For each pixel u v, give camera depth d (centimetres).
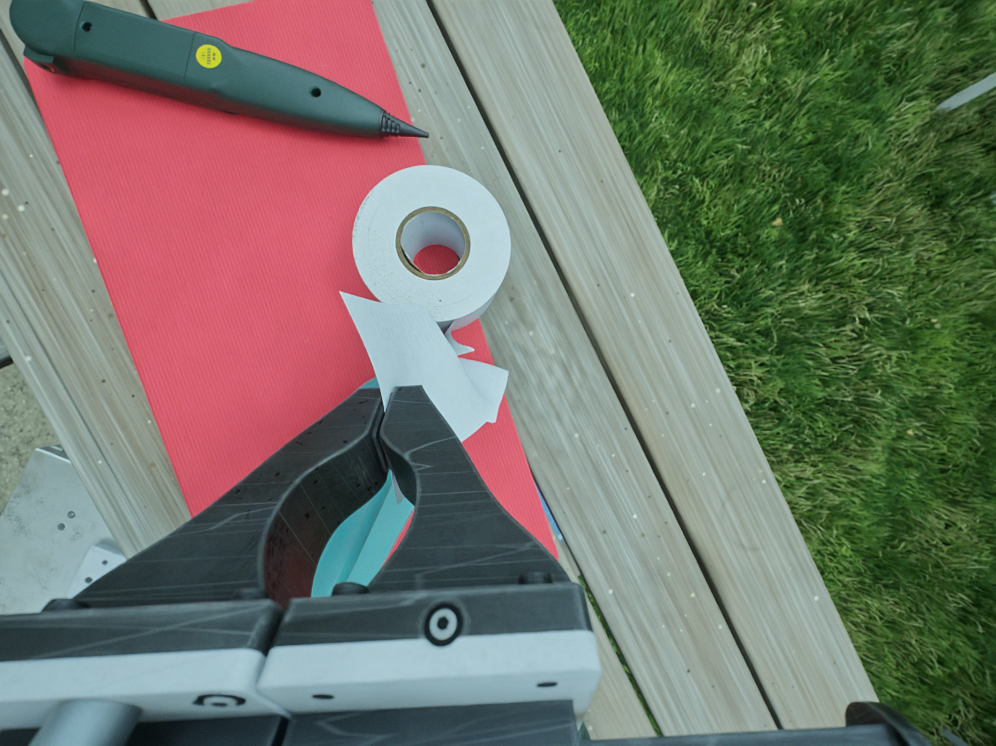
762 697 29.0
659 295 27.0
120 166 22.6
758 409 107.9
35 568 44.9
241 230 23.4
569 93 26.3
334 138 24.0
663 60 101.9
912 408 111.1
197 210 23.1
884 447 112.5
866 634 109.7
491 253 20.1
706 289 104.3
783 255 108.4
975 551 112.9
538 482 25.9
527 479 25.3
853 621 111.0
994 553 113.2
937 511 112.7
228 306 23.3
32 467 44.9
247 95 21.3
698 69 105.2
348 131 22.8
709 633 27.2
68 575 45.3
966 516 112.9
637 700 26.7
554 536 26.0
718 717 27.3
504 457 25.2
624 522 26.5
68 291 22.7
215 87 21.0
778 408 106.8
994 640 109.6
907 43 109.0
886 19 107.1
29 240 22.5
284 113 21.8
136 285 22.7
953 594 110.6
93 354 22.8
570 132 26.3
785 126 107.2
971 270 116.2
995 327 114.5
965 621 113.5
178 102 23.0
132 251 22.7
